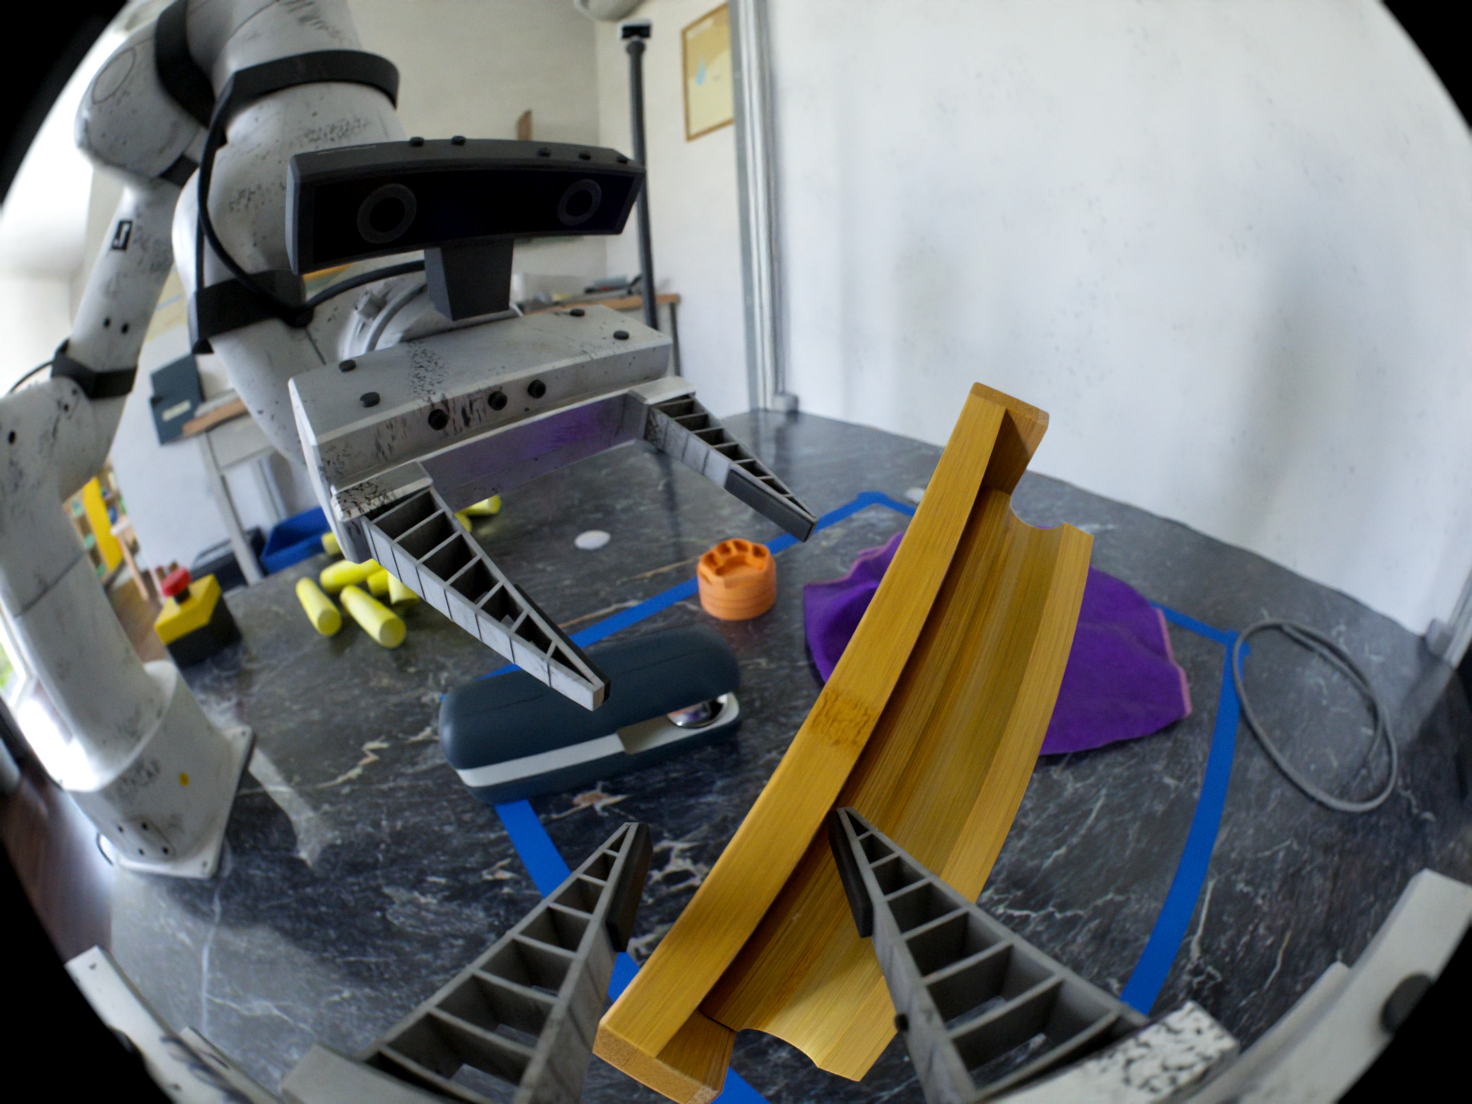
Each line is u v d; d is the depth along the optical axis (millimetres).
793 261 708
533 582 384
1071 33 274
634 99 461
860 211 586
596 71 1560
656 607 350
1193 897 119
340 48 90
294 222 72
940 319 566
